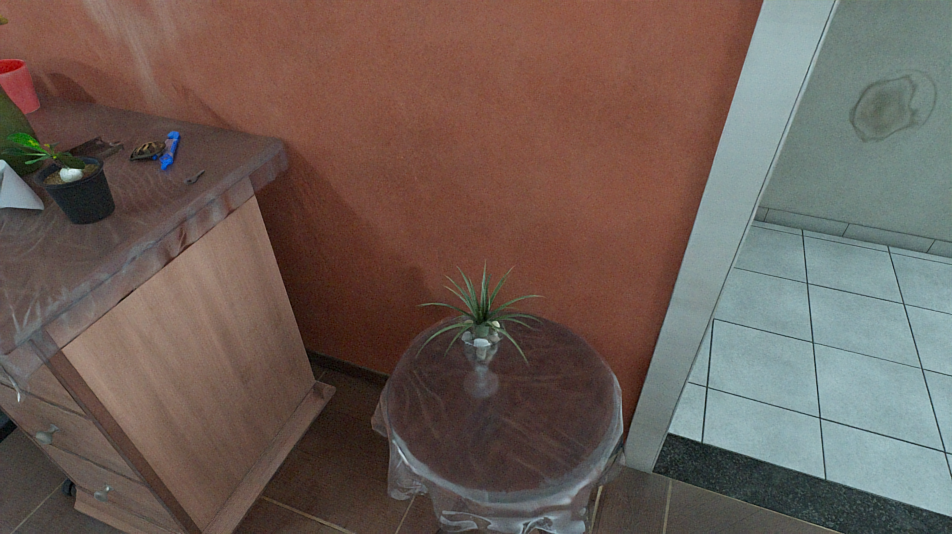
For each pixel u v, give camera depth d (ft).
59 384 2.832
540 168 3.179
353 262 4.331
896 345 5.683
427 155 3.414
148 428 3.346
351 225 4.069
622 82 2.703
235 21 3.303
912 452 4.757
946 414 5.046
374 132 3.450
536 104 2.940
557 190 3.231
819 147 6.517
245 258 3.804
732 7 2.338
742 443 4.837
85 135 3.774
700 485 4.545
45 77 4.275
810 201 6.956
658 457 4.740
